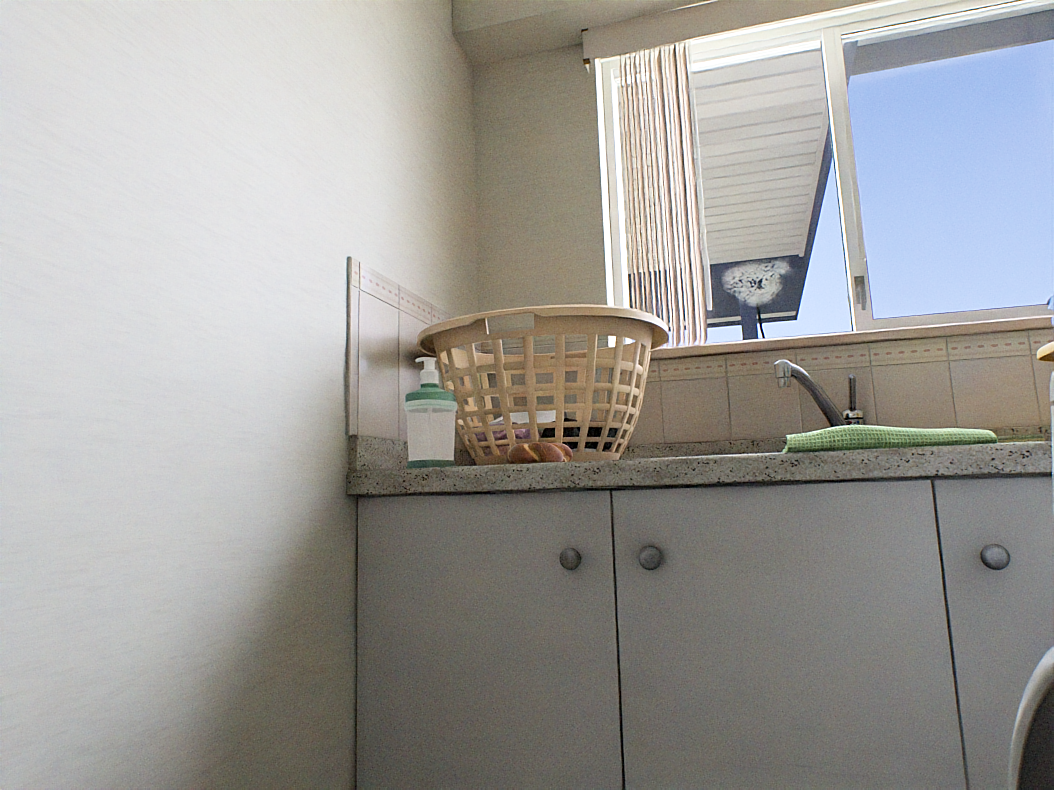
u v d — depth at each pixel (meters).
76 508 0.705
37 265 0.683
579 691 1.050
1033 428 1.424
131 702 0.749
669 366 1.675
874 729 0.930
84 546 0.710
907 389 1.515
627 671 1.034
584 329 1.244
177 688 0.810
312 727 1.046
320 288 1.155
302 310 1.102
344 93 1.273
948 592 0.927
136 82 0.816
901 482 0.962
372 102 1.373
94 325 0.740
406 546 1.166
